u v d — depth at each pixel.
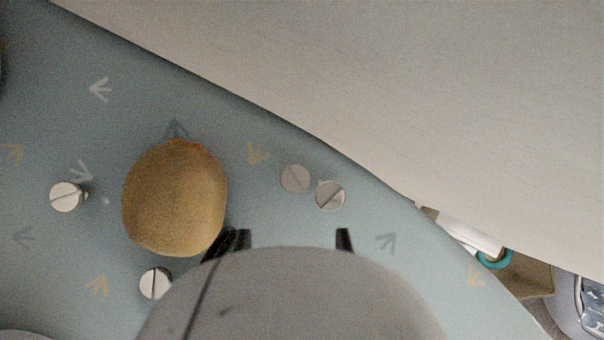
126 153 0.169
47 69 0.167
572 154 0.111
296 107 0.284
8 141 0.167
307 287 0.060
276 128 0.171
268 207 0.170
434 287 0.173
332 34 0.113
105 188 0.168
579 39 0.062
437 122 0.147
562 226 0.227
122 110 0.168
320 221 0.171
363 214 0.172
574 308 0.930
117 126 0.168
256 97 0.340
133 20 0.257
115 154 0.168
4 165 0.167
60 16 0.168
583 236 0.225
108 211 0.168
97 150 0.168
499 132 0.124
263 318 0.053
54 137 0.168
